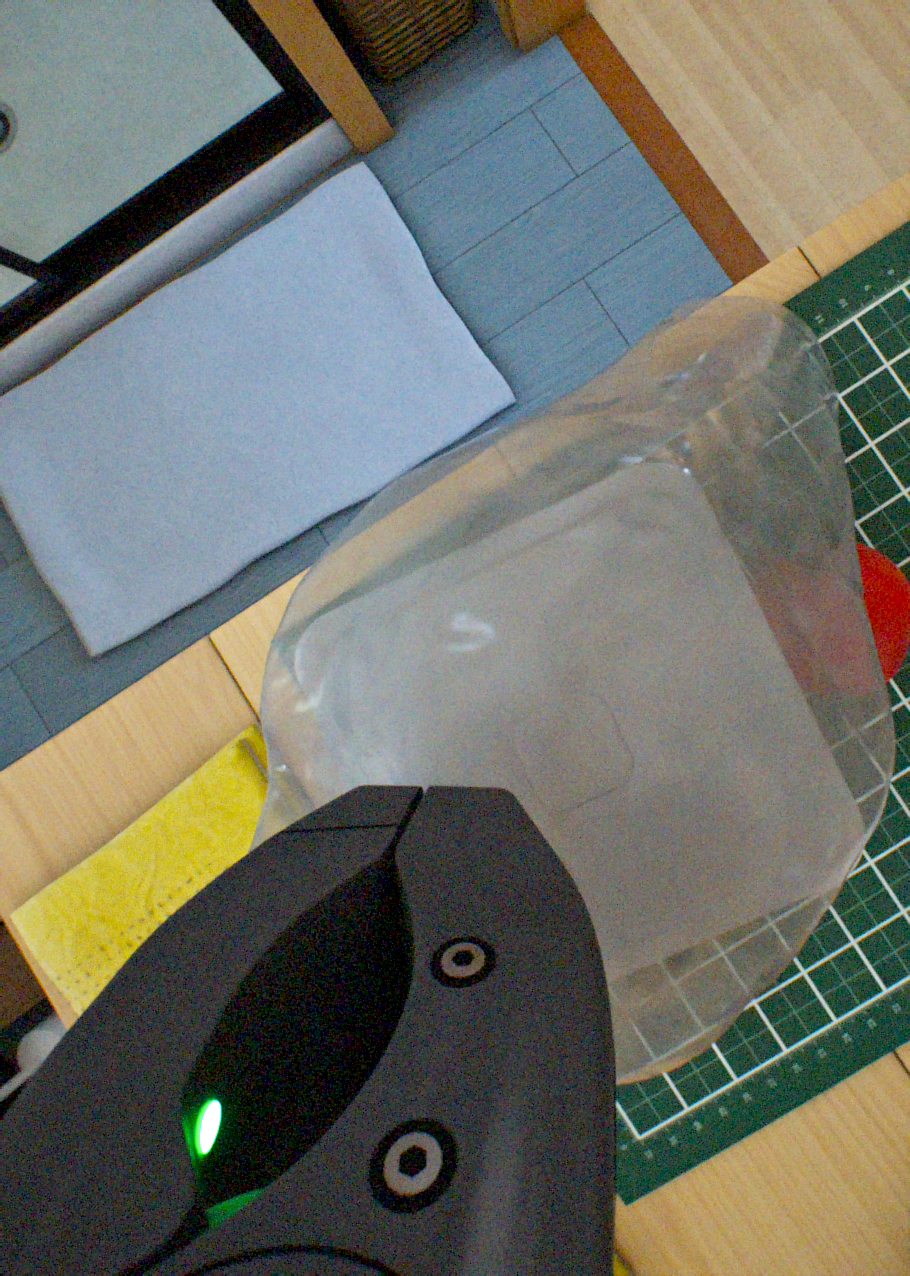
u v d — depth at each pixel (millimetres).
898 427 326
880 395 327
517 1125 74
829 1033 318
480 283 1273
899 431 325
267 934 98
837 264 333
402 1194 68
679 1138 321
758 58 1253
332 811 131
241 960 93
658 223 1252
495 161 1279
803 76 1246
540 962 93
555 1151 72
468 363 1247
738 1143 322
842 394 328
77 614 1287
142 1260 62
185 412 1295
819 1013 318
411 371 1264
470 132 1285
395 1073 79
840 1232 316
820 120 1240
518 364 1262
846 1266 315
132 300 1310
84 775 353
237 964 93
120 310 1315
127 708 353
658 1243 323
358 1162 71
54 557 1294
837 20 1245
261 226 1310
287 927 100
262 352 1287
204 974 91
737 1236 320
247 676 348
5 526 1327
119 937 337
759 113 1249
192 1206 67
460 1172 70
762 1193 320
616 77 1266
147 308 1298
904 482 324
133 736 352
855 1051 316
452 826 126
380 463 1252
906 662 321
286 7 955
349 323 1276
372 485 1252
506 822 128
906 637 272
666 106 1263
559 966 93
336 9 1127
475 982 90
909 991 316
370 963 119
